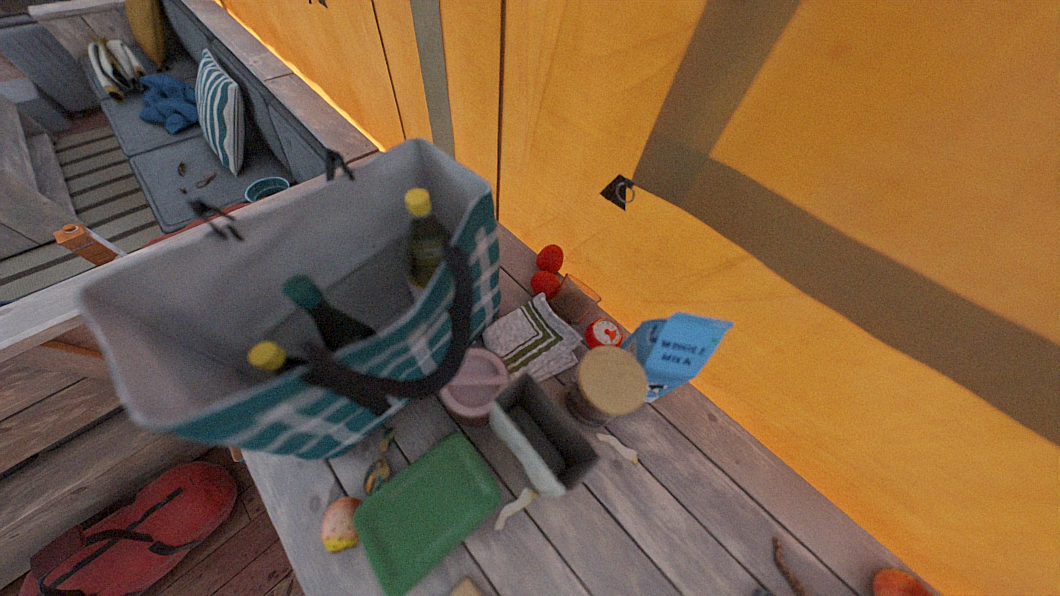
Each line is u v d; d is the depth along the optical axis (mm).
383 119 1164
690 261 537
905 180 298
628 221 587
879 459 485
